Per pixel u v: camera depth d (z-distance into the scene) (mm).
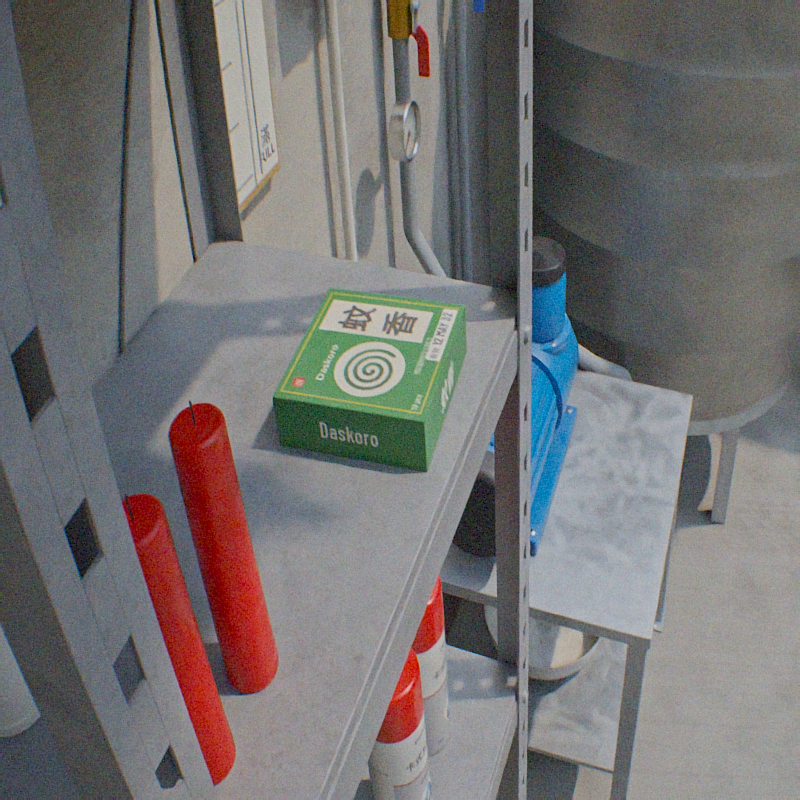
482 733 1007
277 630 558
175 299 817
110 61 688
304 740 504
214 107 815
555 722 1554
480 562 1348
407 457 650
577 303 1753
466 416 694
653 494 1437
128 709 283
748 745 1655
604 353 1759
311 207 1109
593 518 1404
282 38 967
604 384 1626
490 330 769
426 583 622
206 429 439
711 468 2175
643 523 1395
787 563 1962
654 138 1493
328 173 1140
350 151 1195
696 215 1544
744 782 1601
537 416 1335
